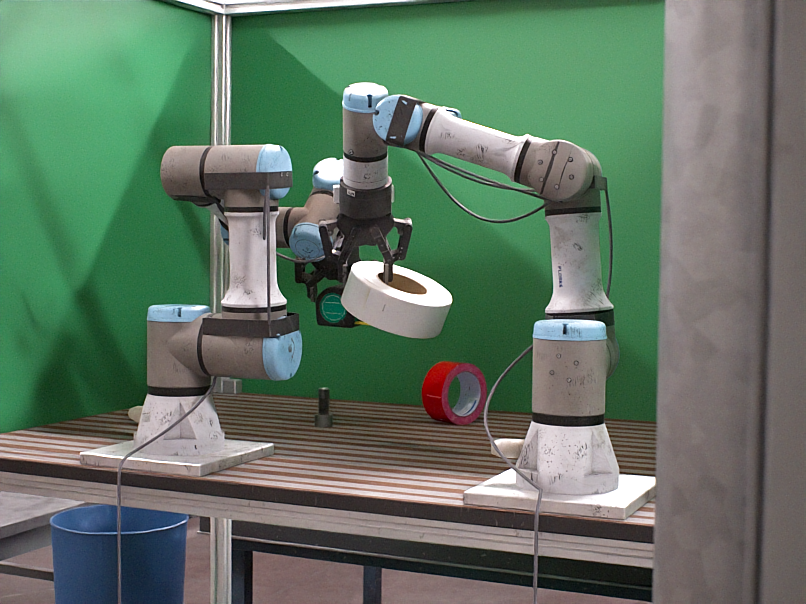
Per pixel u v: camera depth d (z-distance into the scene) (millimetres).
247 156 1746
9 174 2063
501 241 2385
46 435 2051
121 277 2341
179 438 1806
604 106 2298
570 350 1569
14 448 1926
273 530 2883
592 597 4363
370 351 2502
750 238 656
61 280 2188
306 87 2539
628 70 2278
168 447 1791
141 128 2384
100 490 1799
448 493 1639
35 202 2122
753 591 412
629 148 2282
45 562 4725
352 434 2104
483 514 1549
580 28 2311
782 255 398
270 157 1736
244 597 2981
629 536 1477
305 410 2376
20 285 2094
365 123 1778
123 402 2356
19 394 2098
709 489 669
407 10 2446
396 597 4341
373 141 1793
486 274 2400
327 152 2525
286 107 2558
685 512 680
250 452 1844
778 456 400
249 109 2593
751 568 412
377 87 1793
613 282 2302
